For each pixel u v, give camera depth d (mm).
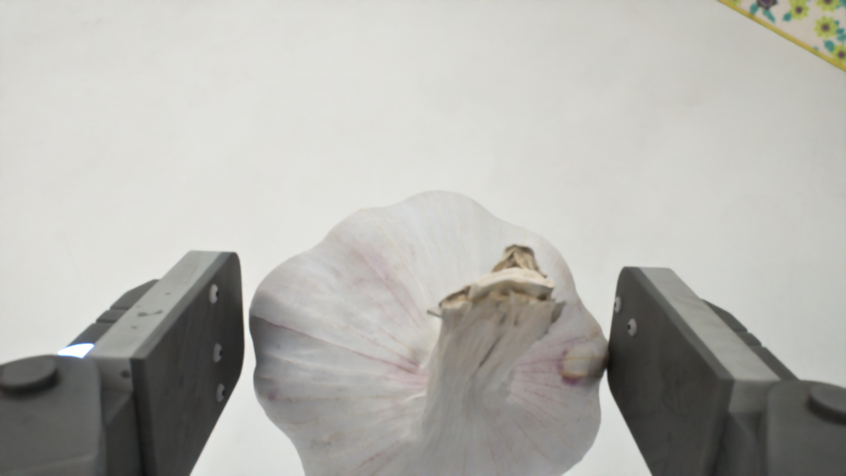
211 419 92
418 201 108
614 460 288
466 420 85
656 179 401
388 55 476
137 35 485
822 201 393
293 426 97
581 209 384
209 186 388
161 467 73
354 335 92
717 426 70
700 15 522
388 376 90
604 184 397
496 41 491
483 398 85
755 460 64
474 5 522
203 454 285
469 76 462
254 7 513
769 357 82
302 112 433
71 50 472
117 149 406
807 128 436
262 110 433
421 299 93
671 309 85
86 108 431
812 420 60
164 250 356
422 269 96
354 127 425
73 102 434
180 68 461
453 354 73
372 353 91
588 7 525
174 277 89
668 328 83
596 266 357
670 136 427
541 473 107
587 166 407
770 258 363
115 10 506
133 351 69
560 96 451
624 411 99
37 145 407
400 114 434
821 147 424
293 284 100
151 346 70
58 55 468
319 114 432
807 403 62
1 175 390
